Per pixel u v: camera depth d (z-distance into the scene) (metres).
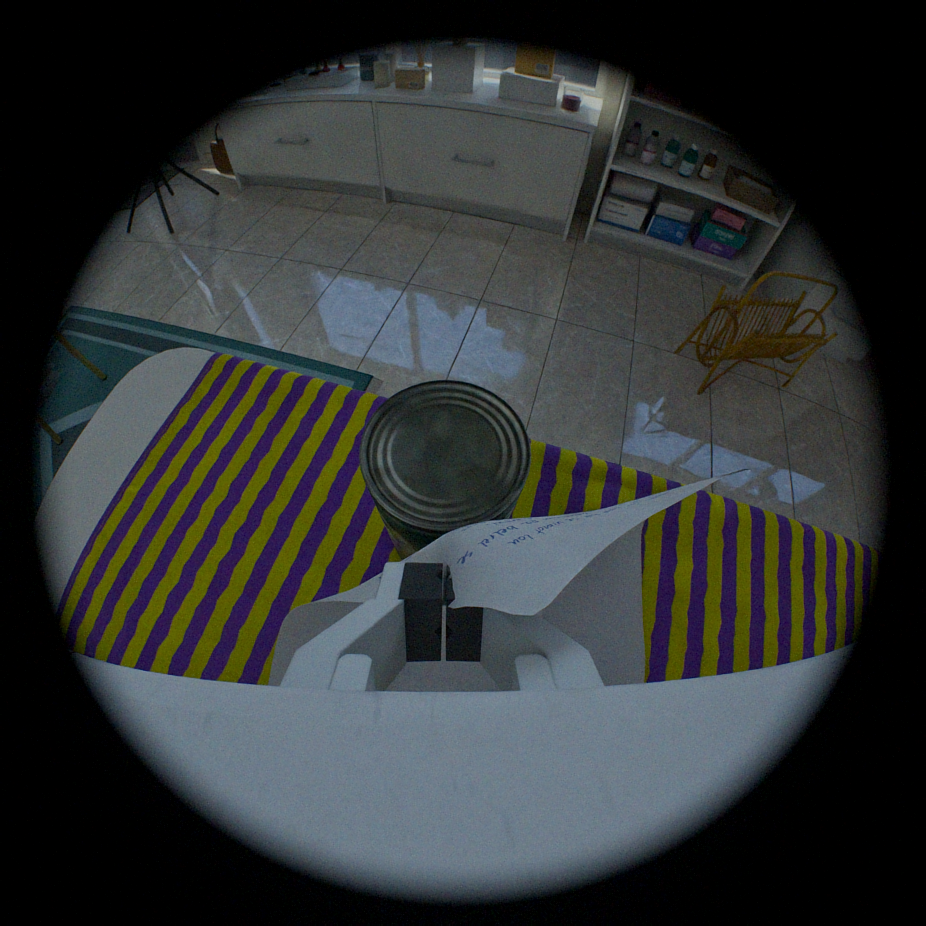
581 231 1.716
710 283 1.595
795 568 0.247
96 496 0.253
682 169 1.335
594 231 1.639
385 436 0.158
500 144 1.385
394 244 1.604
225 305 1.406
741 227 1.428
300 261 1.537
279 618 0.223
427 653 0.085
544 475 0.273
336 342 1.326
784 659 0.219
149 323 1.354
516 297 1.468
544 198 1.527
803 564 0.248
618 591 0.237
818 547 0.252
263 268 1.514
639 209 1.511
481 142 1.398
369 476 0.147
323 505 0.257
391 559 0.243
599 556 0.244
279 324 1.361
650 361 1.345
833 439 1.232
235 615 0.222
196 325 1.355
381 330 1.359
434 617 0.081
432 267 1.535
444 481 0.149
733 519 0.261
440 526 0.139
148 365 0.311
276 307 1.403
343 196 1.797
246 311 1.391
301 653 0.062
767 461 1.173
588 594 0.236
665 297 1.522
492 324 1.393
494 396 0.167
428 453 0.155
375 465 0.151
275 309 1.398
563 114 1.253
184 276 1.494
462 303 1.439
